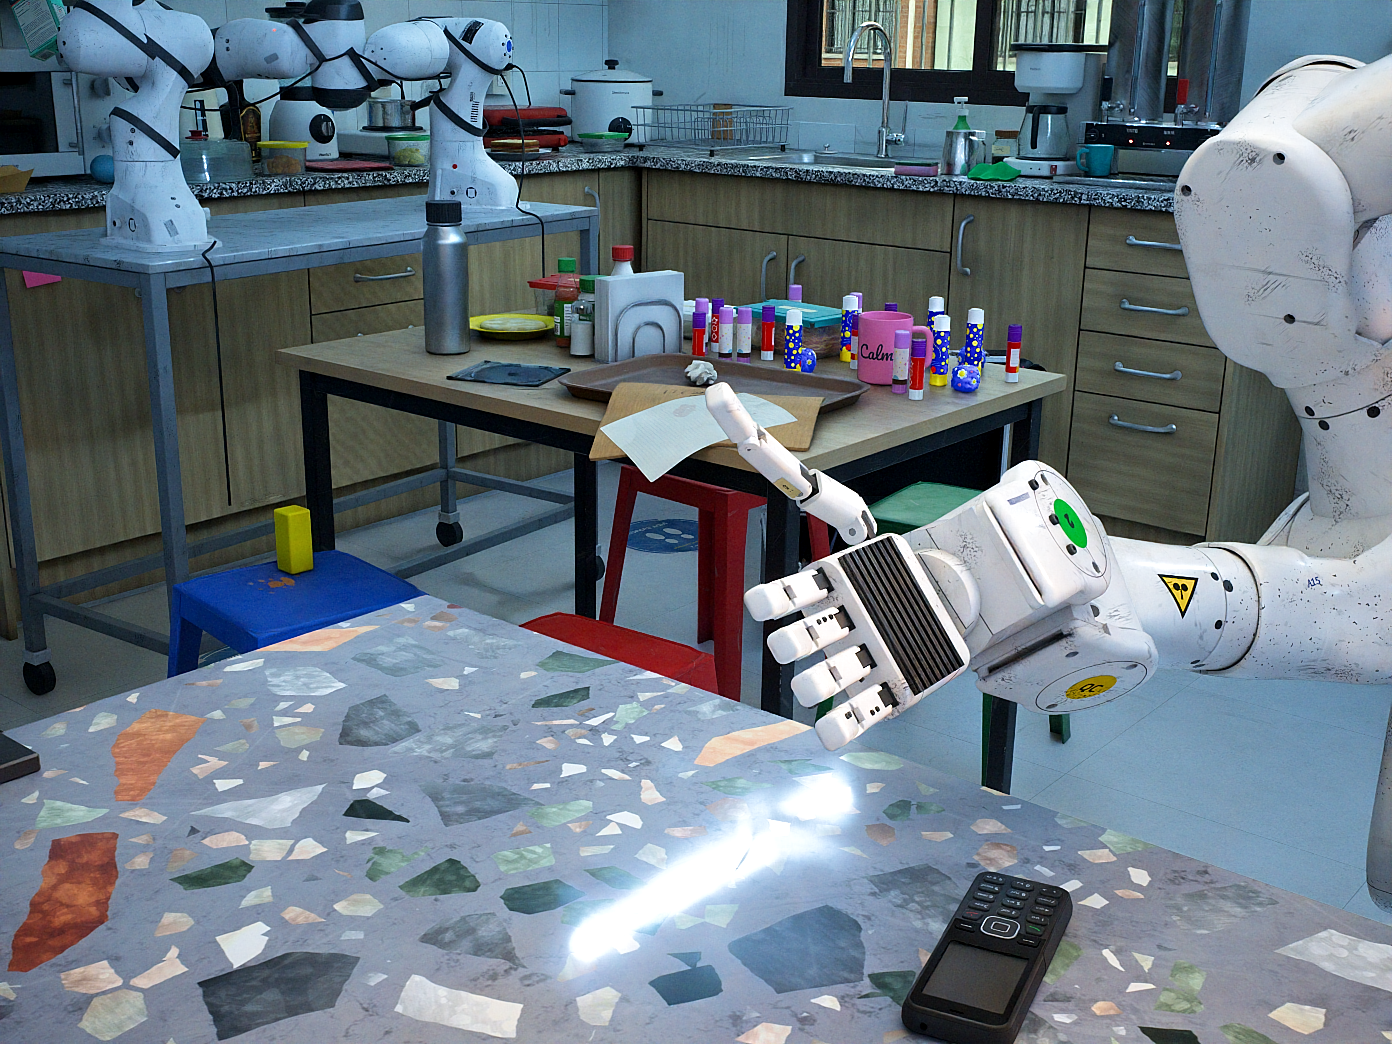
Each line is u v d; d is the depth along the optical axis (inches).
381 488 144.78
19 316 124.16
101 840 34.53
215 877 33.11
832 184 158.65
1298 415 41.65
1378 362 39.52
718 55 189.75
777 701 78.66
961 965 29.54
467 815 35.91
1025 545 31.11
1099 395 145.18
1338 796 106.19
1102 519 150.54
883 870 33.84
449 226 94.69
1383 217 39.97
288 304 143.52
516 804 36.46
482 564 149.50
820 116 182.45
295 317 144.40
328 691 42.50
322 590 89.56
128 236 106.98
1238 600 37.28
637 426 79.28
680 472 79.83
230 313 138.98
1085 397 146.11
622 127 181.34
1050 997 29.45
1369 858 40.45
